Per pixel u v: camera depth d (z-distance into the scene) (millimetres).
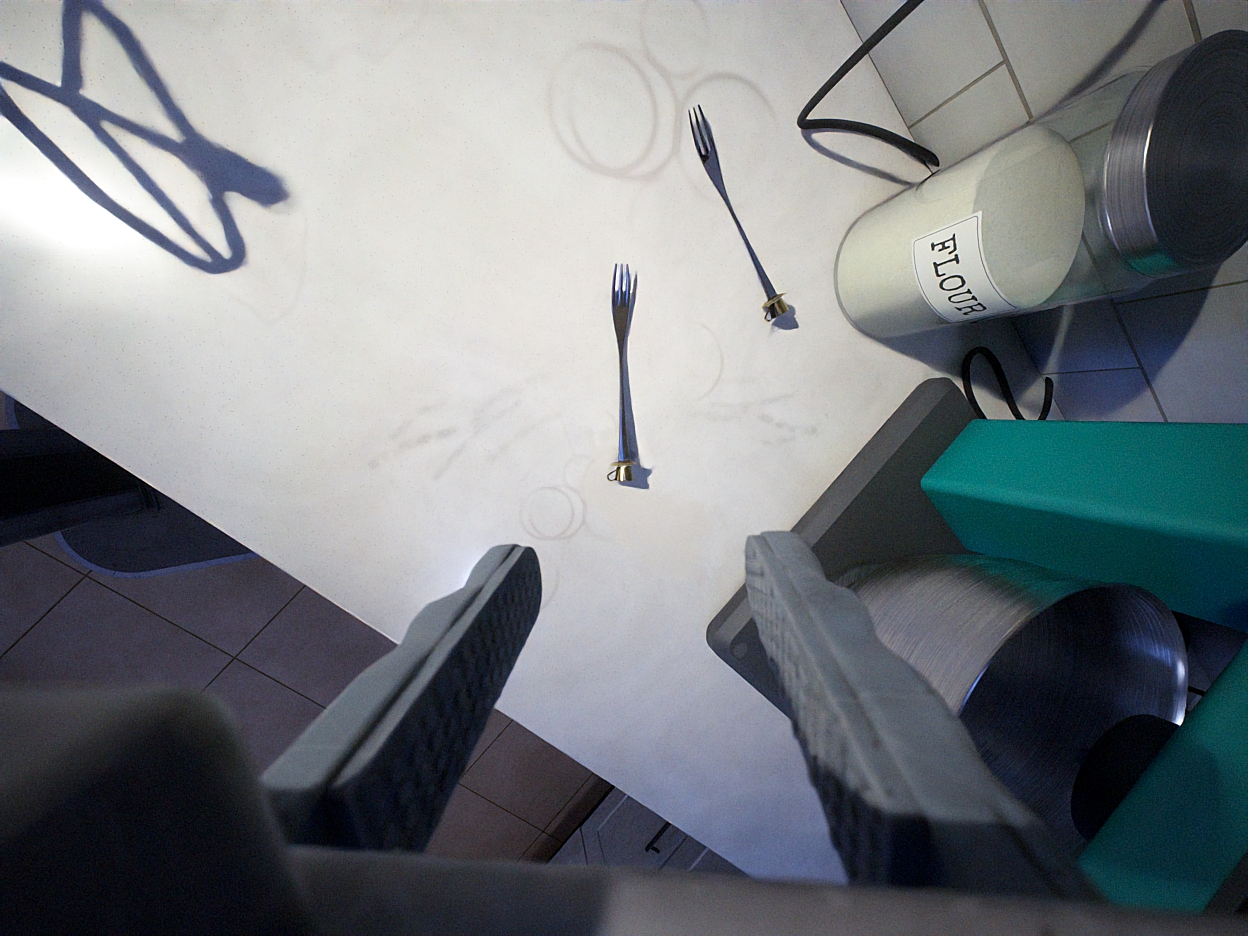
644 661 392
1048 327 423
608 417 348
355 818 50
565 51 300
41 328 252
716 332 362
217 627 1101
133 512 803
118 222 254
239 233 269
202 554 847
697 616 400
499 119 296
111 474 742
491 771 1362
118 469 757
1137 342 381
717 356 365
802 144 356
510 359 322
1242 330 328
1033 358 457
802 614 72
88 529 795
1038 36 288
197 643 1095
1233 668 199
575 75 304
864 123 362
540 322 323
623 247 331
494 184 301
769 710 440
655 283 342
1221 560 246
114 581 1030
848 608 71
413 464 315
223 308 272
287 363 286
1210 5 239
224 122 259
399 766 57
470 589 92
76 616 1022
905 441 390
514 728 1360
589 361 337
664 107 323
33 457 628
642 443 360
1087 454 312
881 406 418
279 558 302
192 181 259
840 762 52
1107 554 303
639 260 336
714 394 370
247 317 276
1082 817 224
